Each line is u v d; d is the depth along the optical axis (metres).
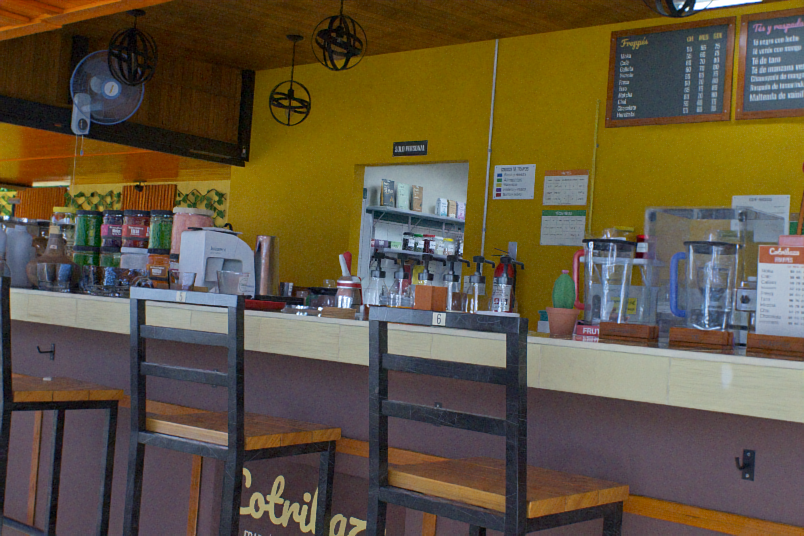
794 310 2.063
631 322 5.738
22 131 8.367
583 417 2.271
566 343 2.009
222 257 3.470
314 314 2.700
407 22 6.097
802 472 1.959
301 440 2.486
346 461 2.718
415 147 6.853
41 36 6.643
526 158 6.278
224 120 7.817
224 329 2.676
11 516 3.771
